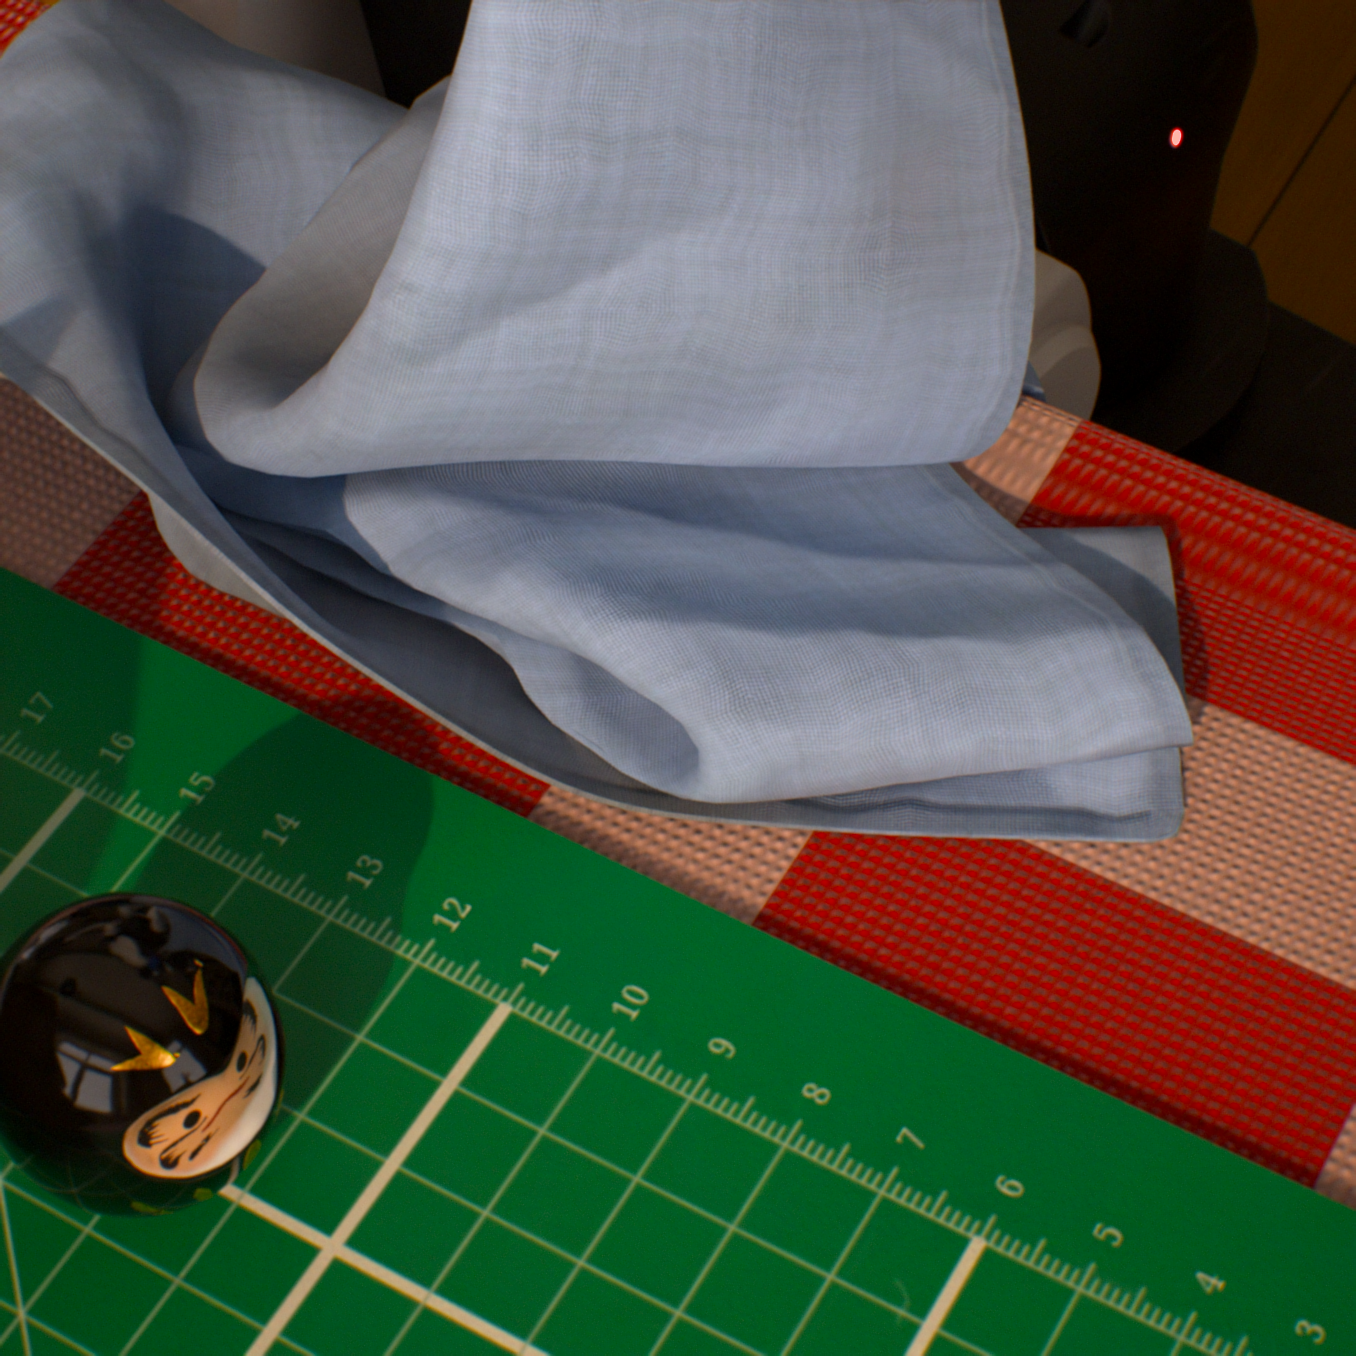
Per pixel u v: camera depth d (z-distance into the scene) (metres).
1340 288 1.459
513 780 0.317
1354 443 1.157
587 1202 0.283
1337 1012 0.299
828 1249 0.280
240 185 0.359
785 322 0.305
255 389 0.320
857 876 0.309
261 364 0.328
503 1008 0.296
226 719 0.319
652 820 0.314
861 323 0.310
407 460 0.309
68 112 0.345
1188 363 1.156
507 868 0.307
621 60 0.281
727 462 0.321
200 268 0.354
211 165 0.356
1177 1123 0.291
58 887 0.305
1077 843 0.312
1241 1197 0.283
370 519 0.324
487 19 0.276
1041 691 0.308
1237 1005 0.300
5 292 0.321
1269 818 0.314
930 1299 0.276
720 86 0.288
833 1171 0.285
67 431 0.348
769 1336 0.274
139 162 0.345
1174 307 1.125
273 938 0.301
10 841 0.309
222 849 0.308
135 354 0.324
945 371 0.319
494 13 0.276
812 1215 0.282
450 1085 0.291
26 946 0.267
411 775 0.315
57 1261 0.278
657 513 0.327
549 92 0.280
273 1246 0.279
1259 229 1.485
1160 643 0.324
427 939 0.302
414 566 0.320
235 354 0.331
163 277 0.348
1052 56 1.025
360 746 0.317
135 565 0.335
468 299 0.289
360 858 0.308
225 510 0.336
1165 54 1.053
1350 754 0.319
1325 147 1.525
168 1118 0.262
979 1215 0.282
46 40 0.364
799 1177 0.285
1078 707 0.308
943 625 0.312
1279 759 0.319
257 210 0.359
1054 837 0.311
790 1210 0.282
